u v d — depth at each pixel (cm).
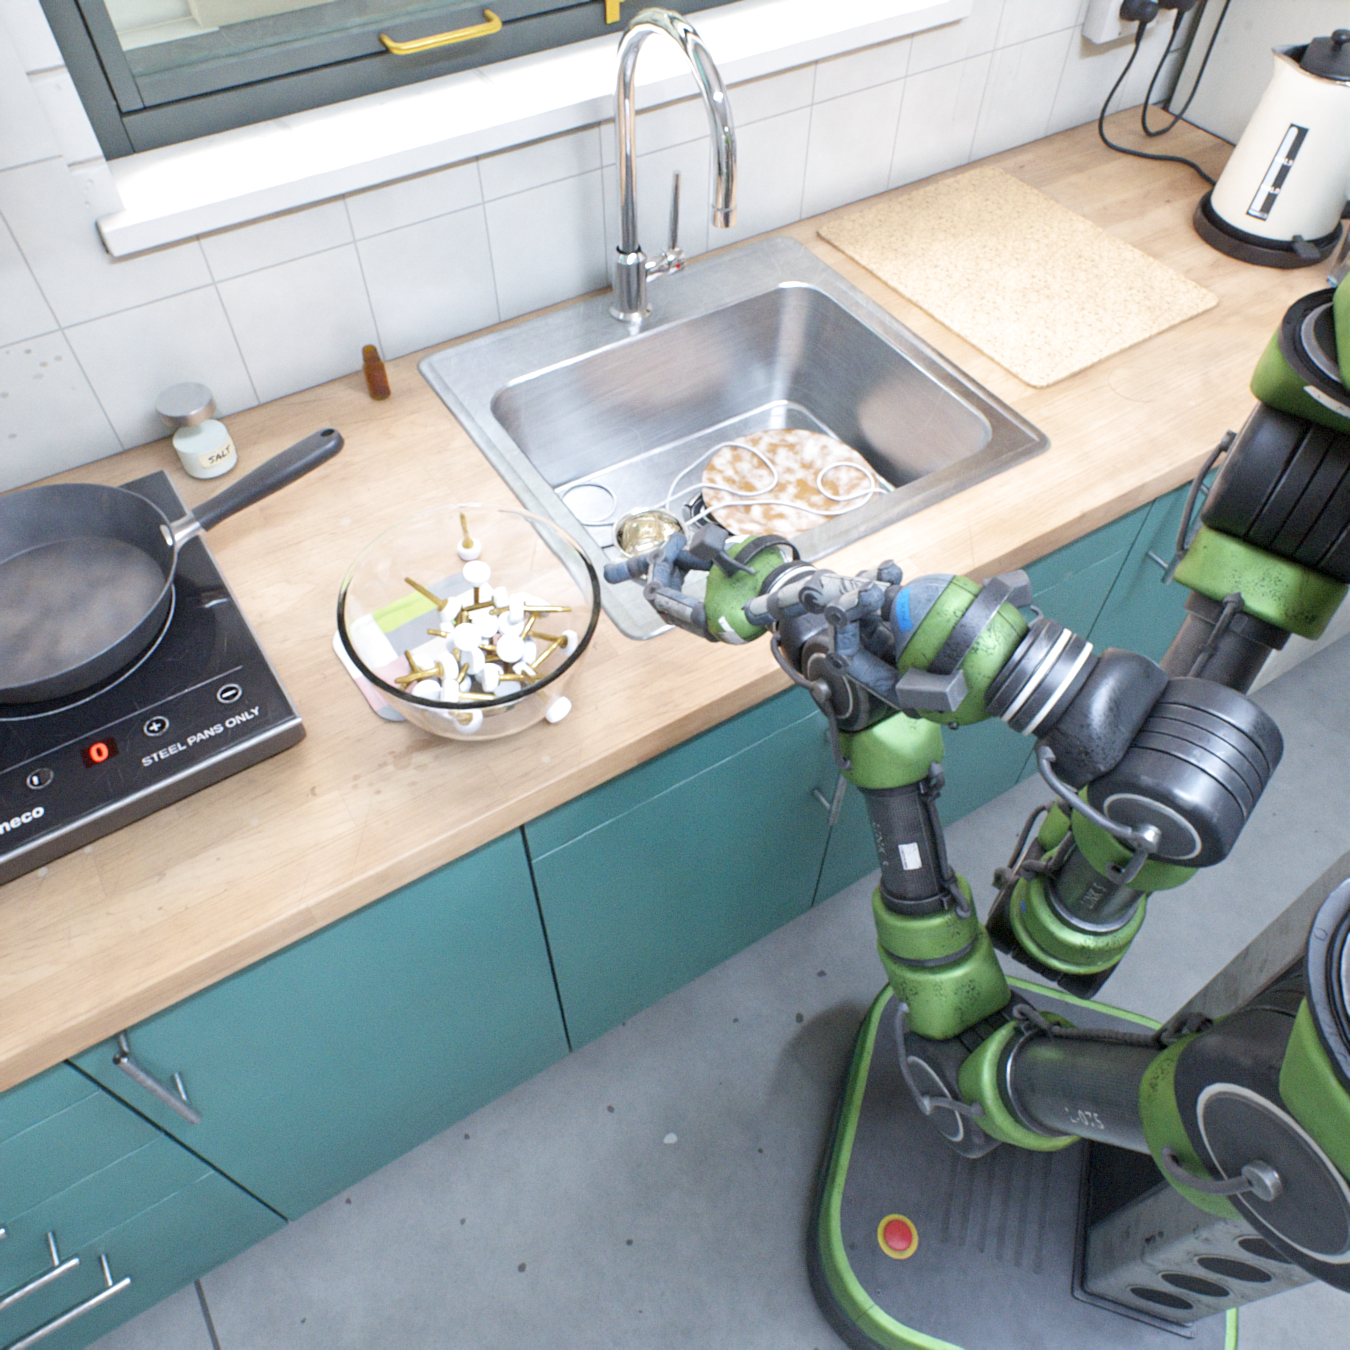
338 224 109.4
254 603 100.5
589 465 135.4
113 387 108.4
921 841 76.3
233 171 102.8
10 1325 112.9
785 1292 144.9
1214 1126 48.1
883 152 142.4
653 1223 150.1
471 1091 138.7
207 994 89.7
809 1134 157.4
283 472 92.4
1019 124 152.6
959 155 150.4
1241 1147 46.7
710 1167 154.6
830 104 132.3
